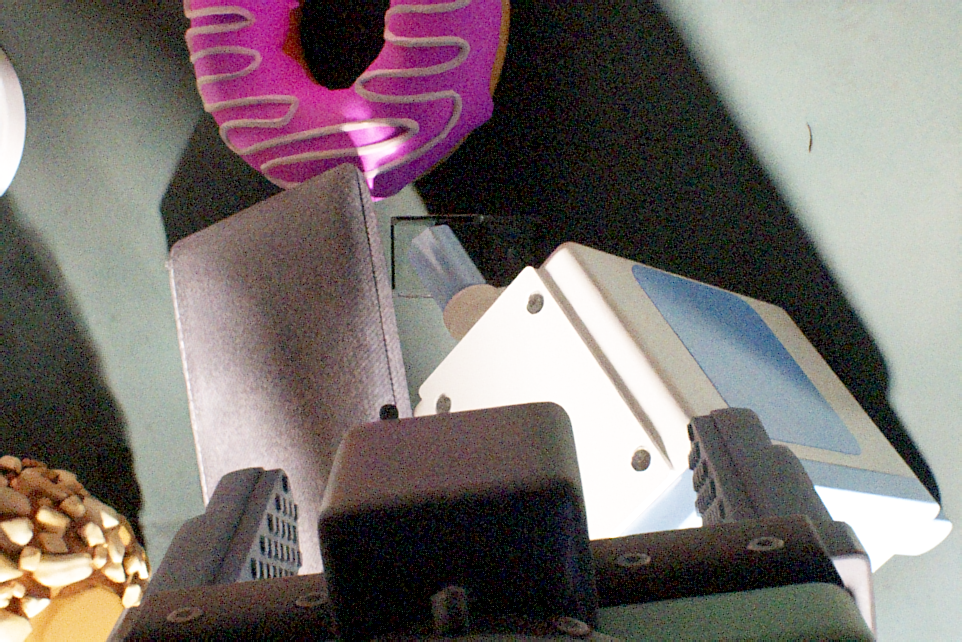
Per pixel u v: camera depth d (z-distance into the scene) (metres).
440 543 0.148
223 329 0.468
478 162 0.451
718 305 0.370
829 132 0.400
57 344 0.536
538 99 0.441
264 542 0.221
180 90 0.504
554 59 0.438
